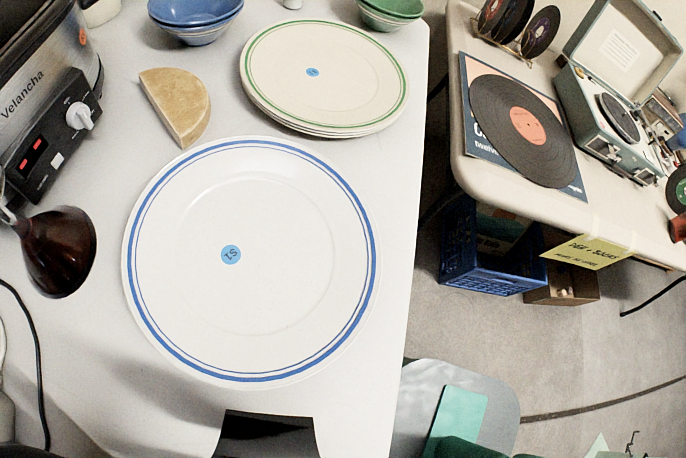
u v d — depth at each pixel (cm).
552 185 50.4
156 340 19.6
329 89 42.0
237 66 40.8
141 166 29.0
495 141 50.4
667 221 66.8
